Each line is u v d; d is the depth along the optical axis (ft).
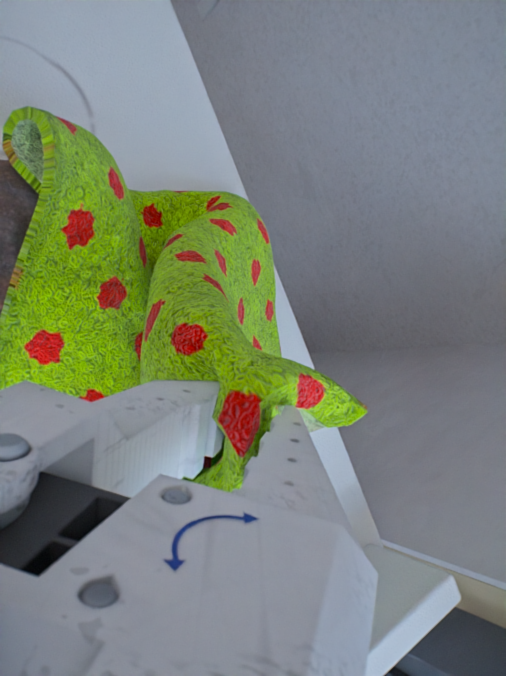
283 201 3.300
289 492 0.317
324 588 0.212
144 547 0.221
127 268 0.695
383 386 2.512
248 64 3.066
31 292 0.600
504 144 2.102
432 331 2.770
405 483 1.628
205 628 0.187
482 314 2.490
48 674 0.174
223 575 0.212
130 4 1.036
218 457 0.810
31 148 0.638
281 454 0.366
